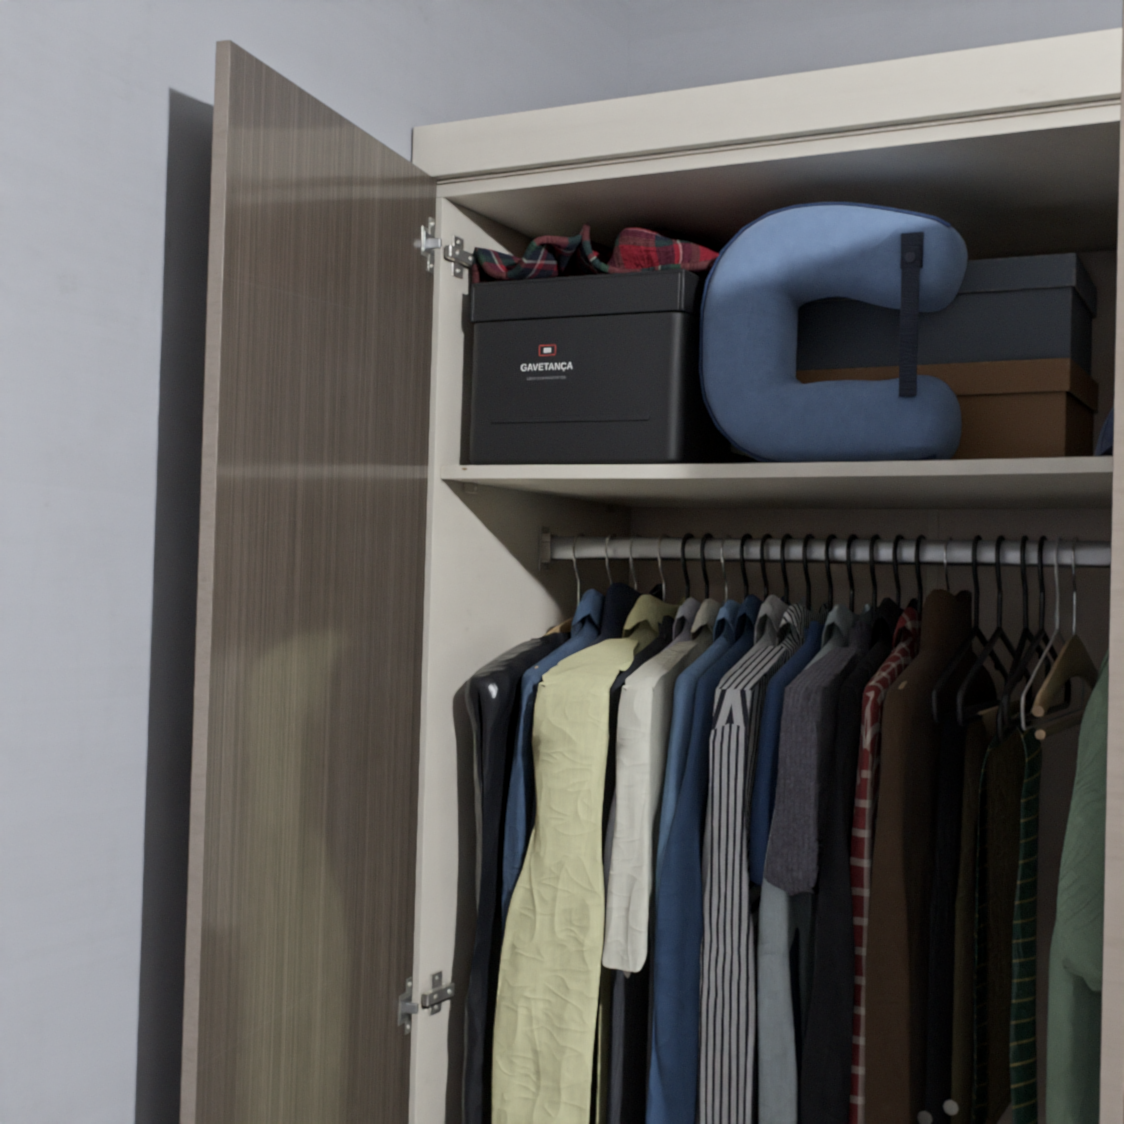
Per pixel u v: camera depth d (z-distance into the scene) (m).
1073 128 1.435
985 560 1.709
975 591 1.717
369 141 1.567
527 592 1.945
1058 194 1.666
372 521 1.592
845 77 1.508
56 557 1.282
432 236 1.720
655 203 1.753
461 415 1.794
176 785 1.418
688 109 1.586
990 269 1.598
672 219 1.825
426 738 1.738
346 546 1.536
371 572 1.592
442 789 1.769
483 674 1.745
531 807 1.738
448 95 1.823
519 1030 1.682
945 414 1.520
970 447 1.601
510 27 1.954
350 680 1.551
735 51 2.189
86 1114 1.322
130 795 1.364
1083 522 1.924
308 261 1.447
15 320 1.238
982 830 1.645
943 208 1.739
